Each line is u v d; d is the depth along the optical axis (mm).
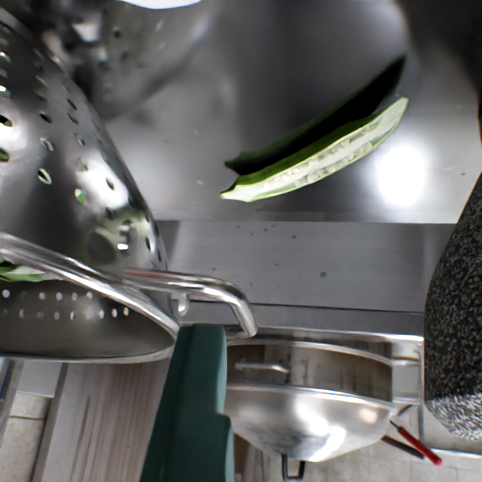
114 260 152
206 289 146
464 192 293
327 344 863
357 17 184
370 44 195
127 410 1034
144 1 130
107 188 161
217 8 187
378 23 185
